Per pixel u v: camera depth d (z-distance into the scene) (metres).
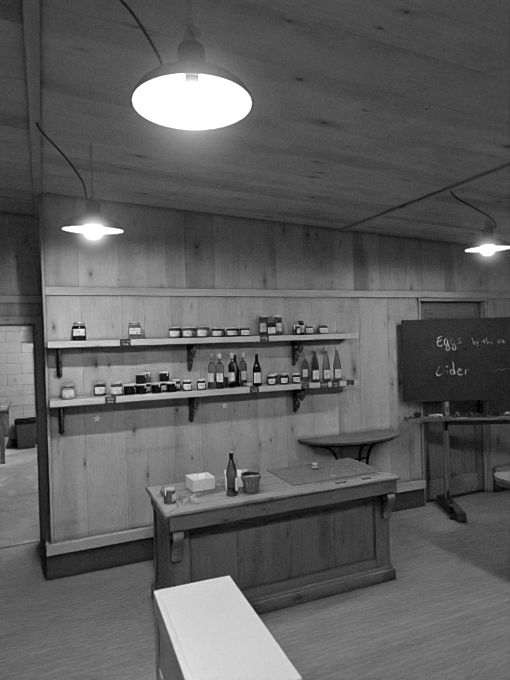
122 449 4.215
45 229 3.978
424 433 5.556
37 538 4.835
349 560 3.700
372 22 1.853
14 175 3.581
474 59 2.080
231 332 4.378
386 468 5.266
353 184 3.663
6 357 9.200
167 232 4.356
